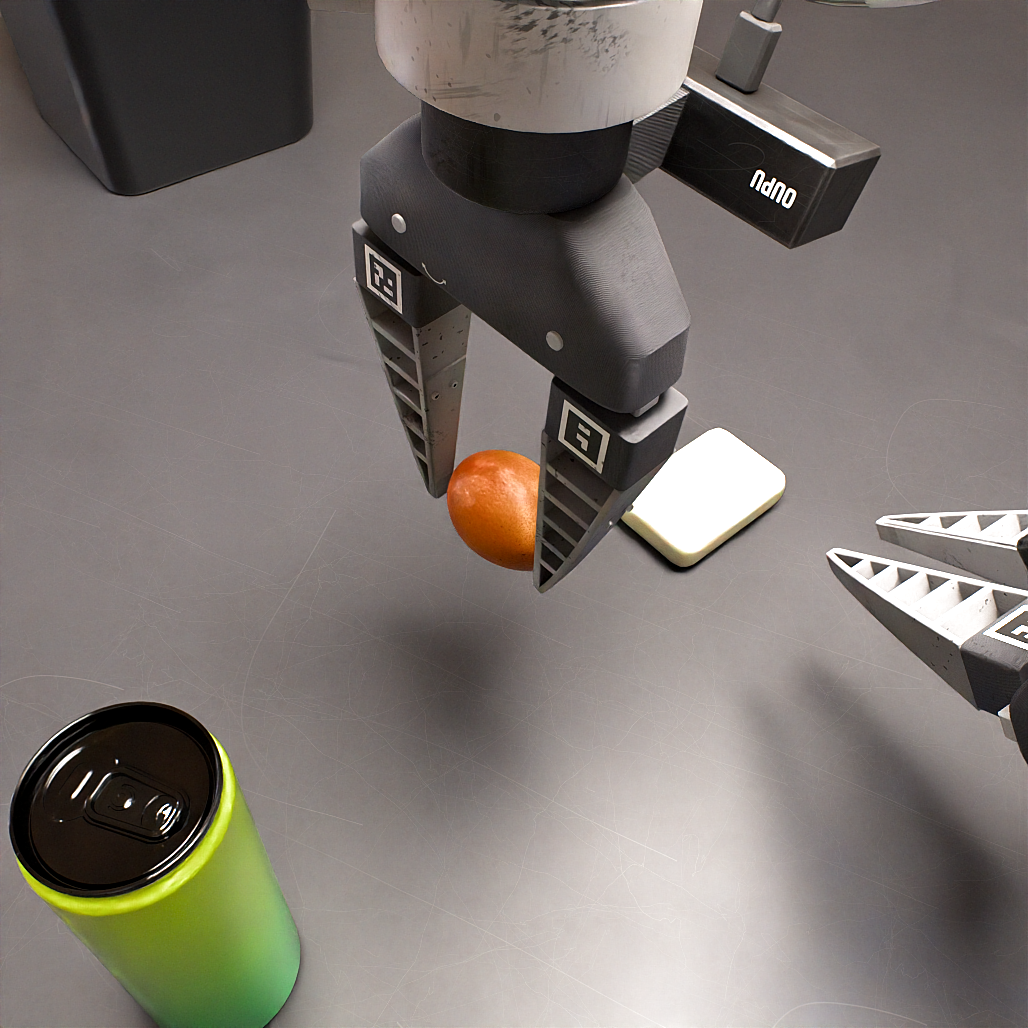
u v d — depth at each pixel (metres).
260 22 0.681
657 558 0.520
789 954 0.397
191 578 0.503
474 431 0.574
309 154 0.752
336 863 0.414
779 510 0.544
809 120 0.282
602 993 0.386
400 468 0.554
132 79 0.653
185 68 0.670
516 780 0.440
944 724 0.464
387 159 0.289
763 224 0.281
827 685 0.475
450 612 0.495
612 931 0.401
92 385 0.588
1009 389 0.610
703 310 0.650
